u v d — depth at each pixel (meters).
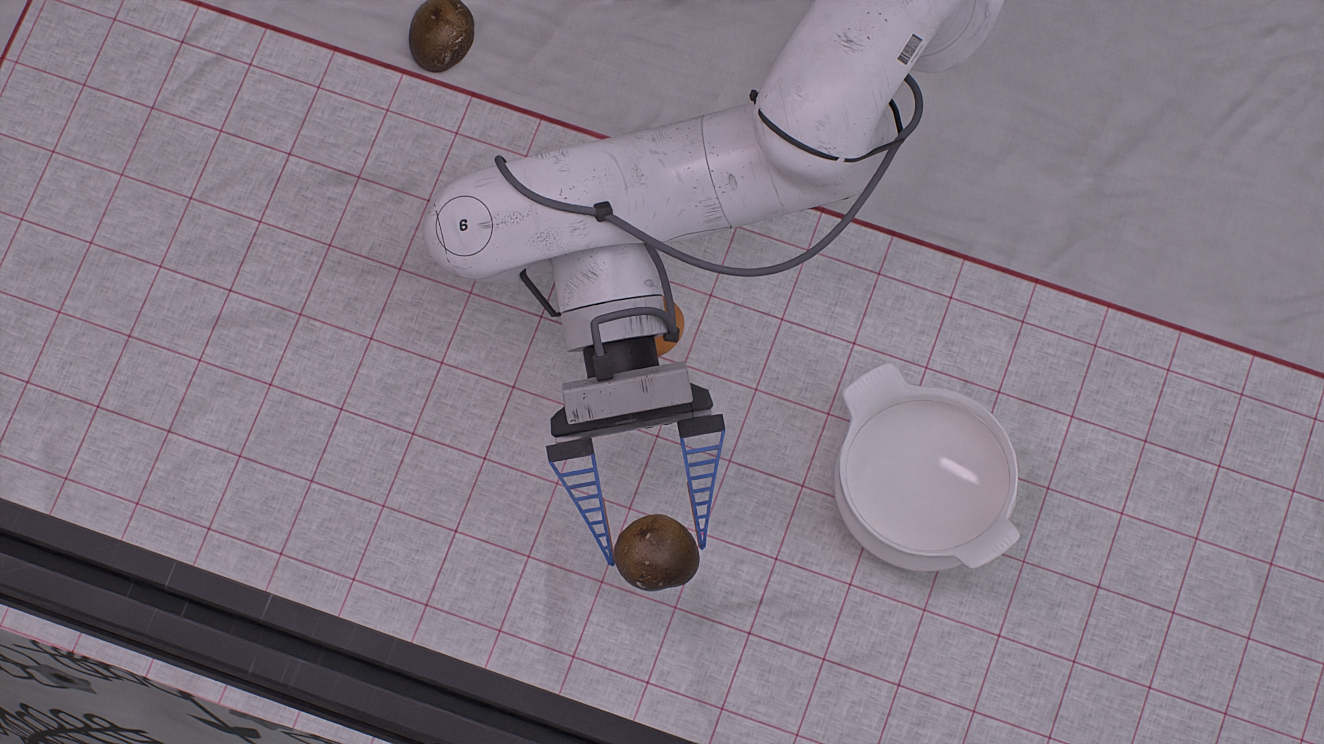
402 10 2.601
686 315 2.509
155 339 2.500
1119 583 2.435
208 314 2.507
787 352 2.498
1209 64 2.587
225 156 2.554
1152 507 2.456
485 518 2.450
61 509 2.451
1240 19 2.602
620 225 2.270
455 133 2.562
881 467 2.441
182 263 2.522
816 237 2.532
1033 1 2.606
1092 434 2.476
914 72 2.584
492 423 2.477
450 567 2.437
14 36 2.590
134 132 2.561
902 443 2.446
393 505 2.453
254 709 2.397
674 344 2.472
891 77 2.210
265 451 2.468
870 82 2.209
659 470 2.464
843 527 2.449
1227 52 2.591
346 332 2.502
